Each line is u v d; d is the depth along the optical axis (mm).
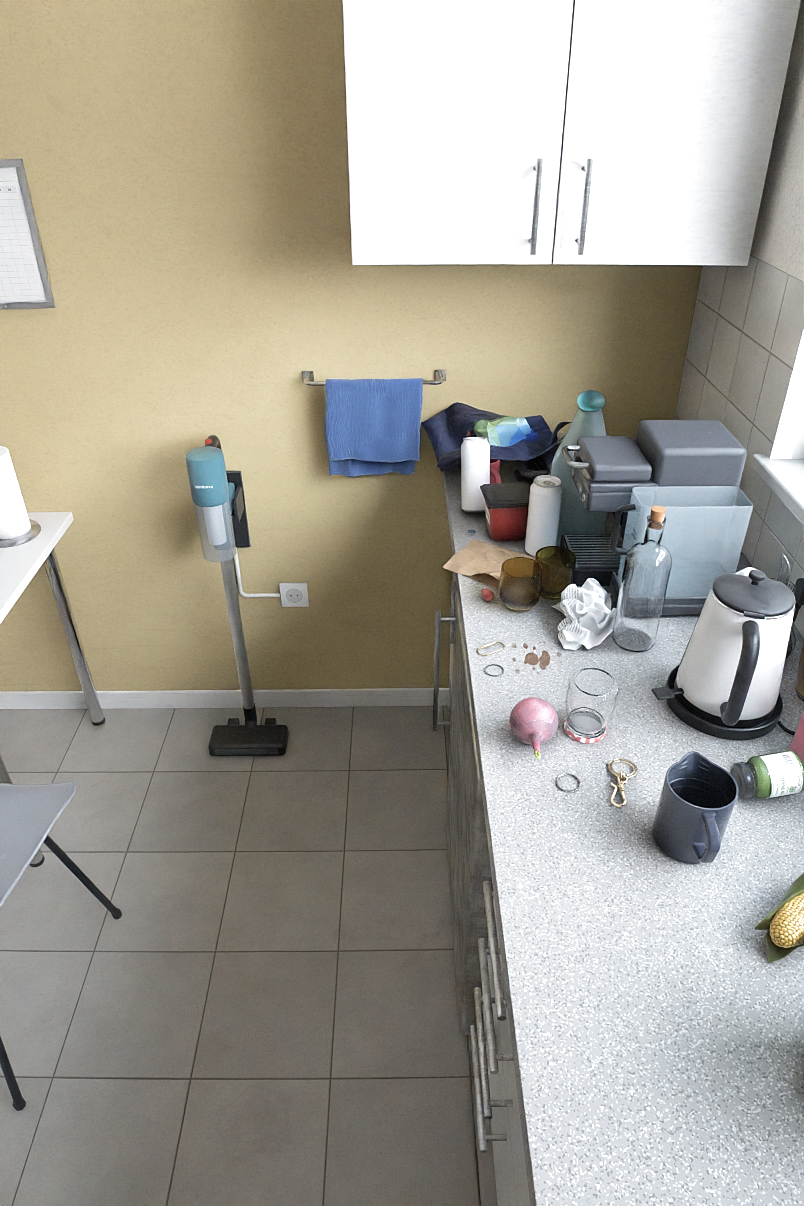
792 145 1415
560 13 1313
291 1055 1681
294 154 1719
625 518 1598
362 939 1915
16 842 1588
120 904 1995
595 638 1411
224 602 2395
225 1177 1484
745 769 1080
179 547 2284
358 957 1875
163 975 1835
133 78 1630
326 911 1980
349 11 1308
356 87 1373
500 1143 1280
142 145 1703
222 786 2332
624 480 1417
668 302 1909
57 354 1961
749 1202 696
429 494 2198
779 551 1510
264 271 1859
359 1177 1485
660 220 1503
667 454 1386
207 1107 1591
